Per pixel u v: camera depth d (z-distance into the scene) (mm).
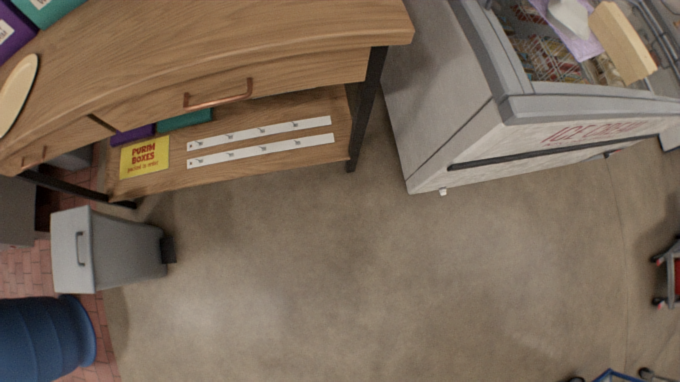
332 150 1024
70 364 754
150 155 992
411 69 841
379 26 354
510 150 652
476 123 541
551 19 457
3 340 409
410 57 825
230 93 459
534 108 406
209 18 352
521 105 406
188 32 346
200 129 1027
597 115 437
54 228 621
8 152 316
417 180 993
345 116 1056
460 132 619
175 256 1067
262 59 367
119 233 804
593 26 475
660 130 736
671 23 544
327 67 445
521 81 423
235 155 1005
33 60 333
